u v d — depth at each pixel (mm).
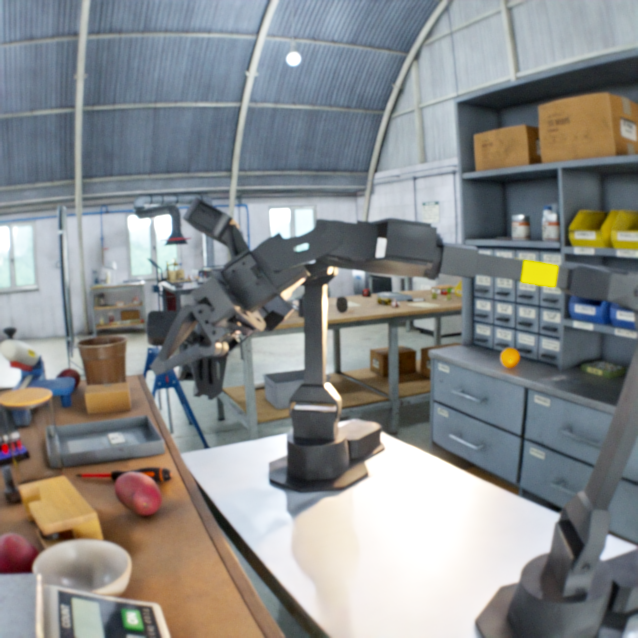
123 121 7214
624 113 1483
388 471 1110
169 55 6674
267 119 8079
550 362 1866
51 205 7845
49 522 649
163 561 680
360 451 1174
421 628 598
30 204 7372
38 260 7861
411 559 770
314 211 9741
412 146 8304
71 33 5776
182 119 7568
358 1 6659
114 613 478
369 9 6840
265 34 6688
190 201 8101
